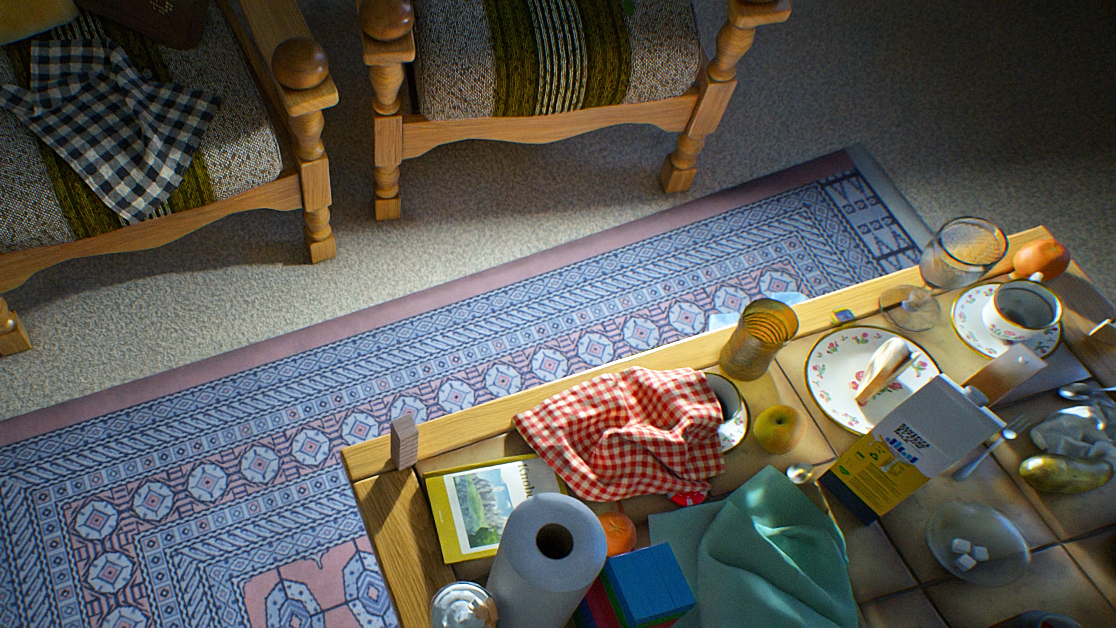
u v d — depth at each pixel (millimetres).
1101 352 1527
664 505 1404
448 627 1194
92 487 2002
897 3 2645
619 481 1369
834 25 2615
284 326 2193
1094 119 2471
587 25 1986
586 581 1113
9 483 2003
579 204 2361
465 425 1456
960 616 1344
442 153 2425
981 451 1452
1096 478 1388
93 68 1918
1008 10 2628
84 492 1997
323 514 1983
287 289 2237
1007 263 1597
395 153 2125
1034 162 2417
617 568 1105
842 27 2612
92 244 1963
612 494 1372
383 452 1433
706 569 1328
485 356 2159
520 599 1173
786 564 1326
